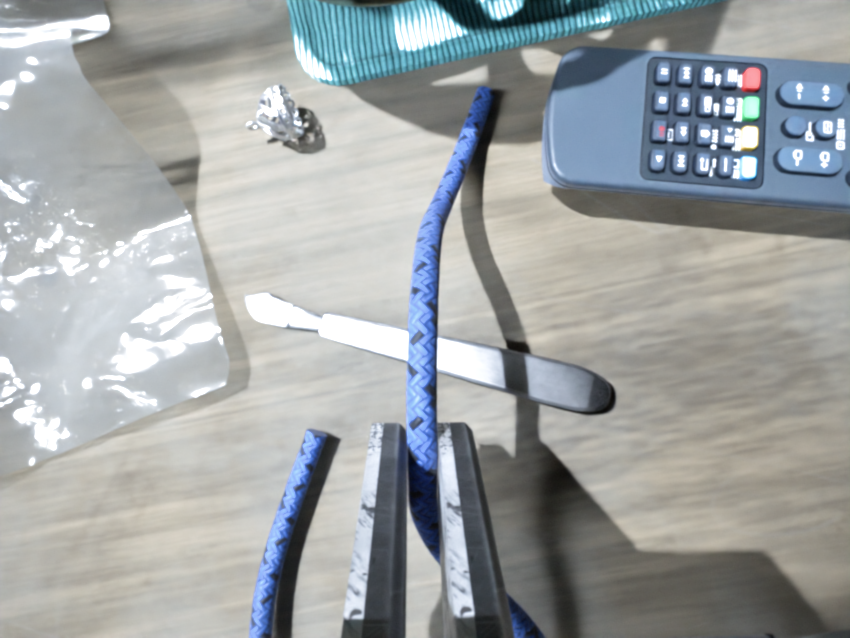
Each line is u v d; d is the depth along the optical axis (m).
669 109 0.156
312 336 0.178
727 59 0.157
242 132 0.190
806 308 0.167
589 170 0.156
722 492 0.161
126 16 0.201
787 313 0.167
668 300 0.171
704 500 0.162
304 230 0.183
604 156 0.156
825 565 0.156
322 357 0.177
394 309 0.177
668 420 0.166
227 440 0.175
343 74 0.186
